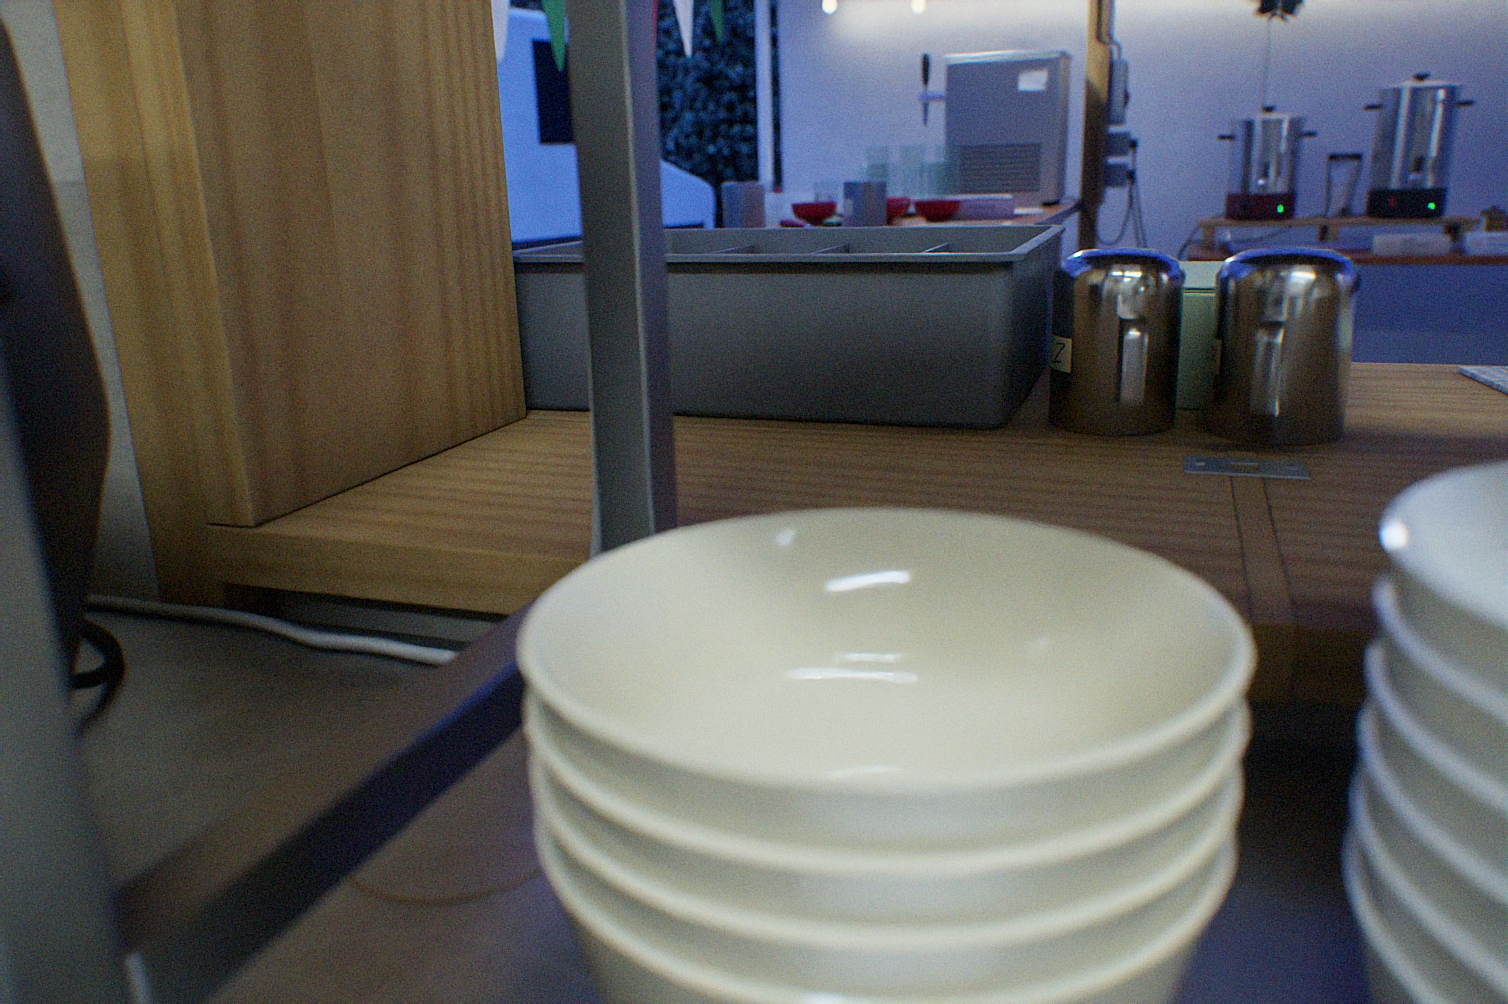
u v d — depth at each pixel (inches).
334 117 21.83
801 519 12.55
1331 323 23.44
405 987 11.81
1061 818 7.38
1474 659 7.00
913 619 12.53
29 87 21.06
